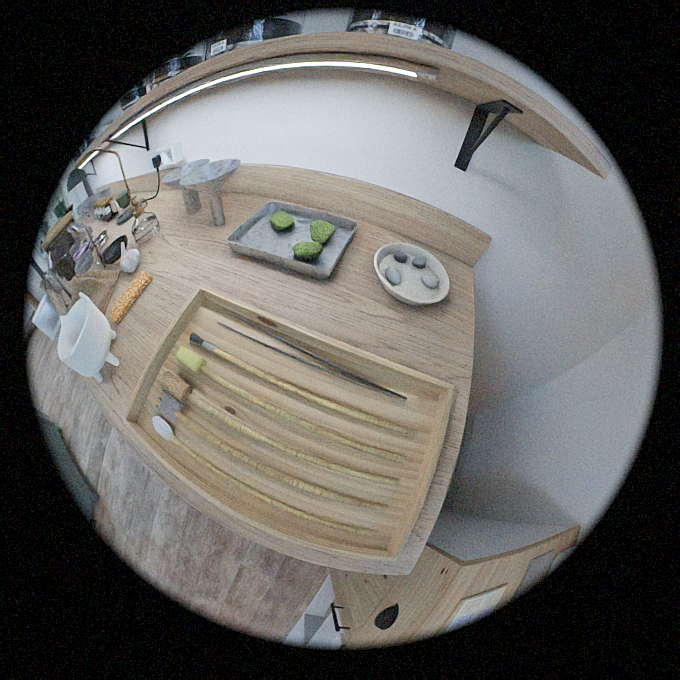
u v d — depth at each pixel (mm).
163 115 243
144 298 291
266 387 256
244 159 400
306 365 277
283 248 377
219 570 501
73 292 195
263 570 582
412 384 283
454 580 136
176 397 213
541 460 481
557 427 483
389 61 86
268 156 386
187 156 395
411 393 276
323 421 246
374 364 272
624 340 248
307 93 238
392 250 399
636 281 148
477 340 644
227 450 199
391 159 331
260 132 331
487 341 628
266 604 408
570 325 405
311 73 194
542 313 441
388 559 143
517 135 173
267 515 178
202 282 324
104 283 262
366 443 239
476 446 972
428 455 226
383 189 377
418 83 175
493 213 330
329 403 250
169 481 170
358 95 229
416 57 66
